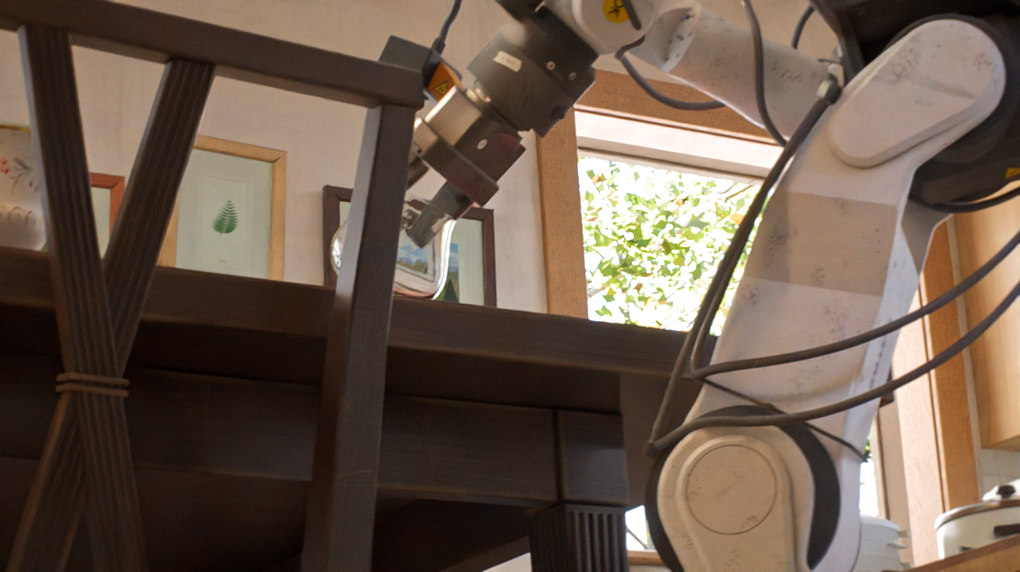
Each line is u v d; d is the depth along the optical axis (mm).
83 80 4224
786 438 1667
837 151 1725
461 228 4514
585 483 1903
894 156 1716
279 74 1619
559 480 1896
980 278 1686
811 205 1728
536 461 1893
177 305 1650
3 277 1589
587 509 1899
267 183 4327
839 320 1723
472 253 4512
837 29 1806
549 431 1908
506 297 4548
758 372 1729
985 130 1719
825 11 1985
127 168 4216
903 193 1710
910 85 1721
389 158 1687
